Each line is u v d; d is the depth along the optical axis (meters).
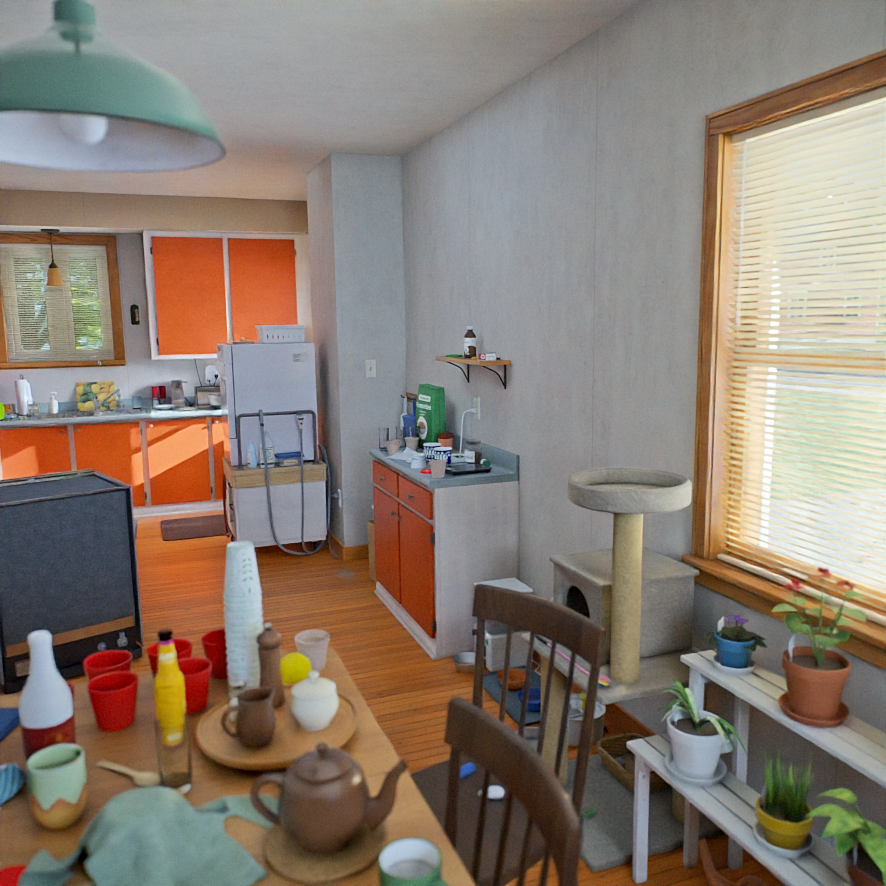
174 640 1.811
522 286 3.554
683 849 2.345
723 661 2.103
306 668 1.747
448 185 4.298
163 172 5.420
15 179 5.594
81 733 1.578
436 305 4.596
